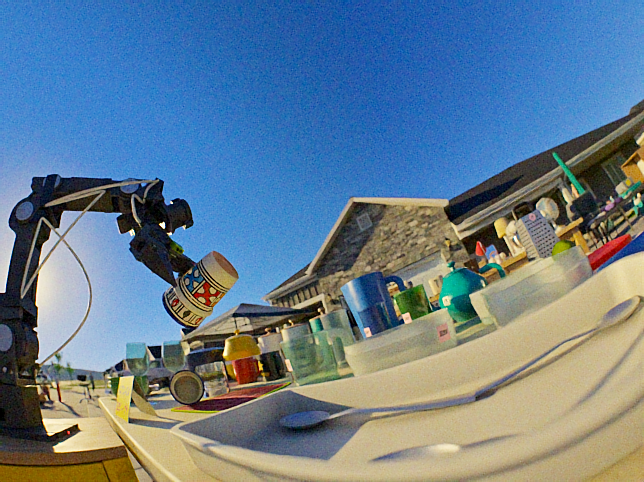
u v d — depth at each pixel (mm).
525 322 136
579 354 86
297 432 172
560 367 90
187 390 459
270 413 207
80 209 306
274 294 12479
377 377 190
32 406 93
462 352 158
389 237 9832
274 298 12763
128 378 309
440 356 167
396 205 9910
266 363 671
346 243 10879
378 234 10123
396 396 174
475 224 7624
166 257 308
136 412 330
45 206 208
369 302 667
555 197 7455
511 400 94
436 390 158
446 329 259
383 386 184
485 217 7293
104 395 6405
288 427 174
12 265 137
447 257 8372
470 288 509
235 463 82
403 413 152
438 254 8668
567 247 347
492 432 76
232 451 80
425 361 172
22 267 153
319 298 11195
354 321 9015
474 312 505
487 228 9110
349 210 10864
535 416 67
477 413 102
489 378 137
